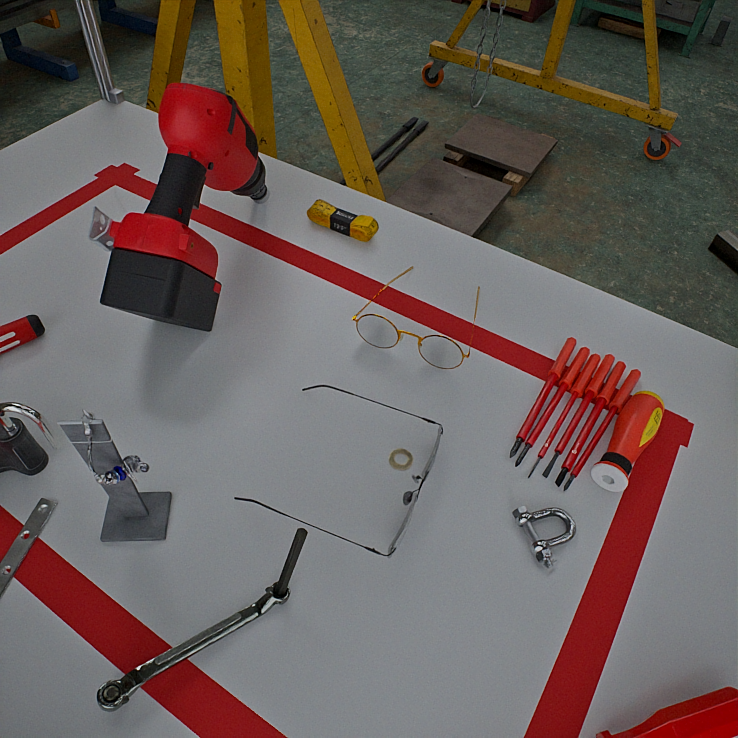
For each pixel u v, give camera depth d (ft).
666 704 1.389
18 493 1.666
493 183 7.534
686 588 1.578
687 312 6.689
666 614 1.531
